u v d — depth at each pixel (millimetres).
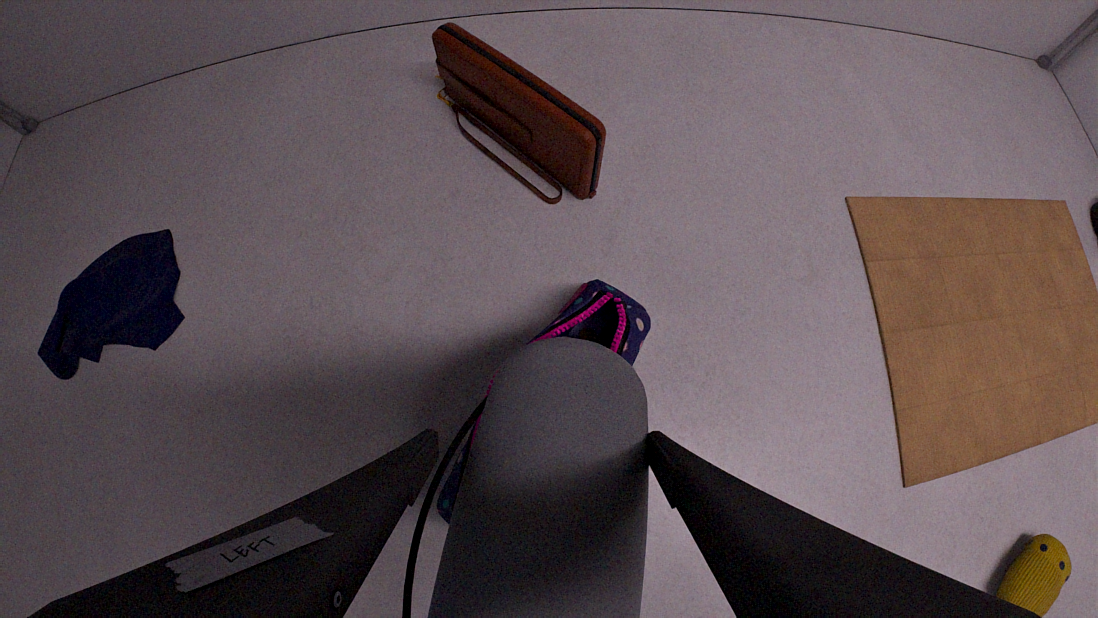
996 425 349
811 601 55
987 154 454
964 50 514
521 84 366
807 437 366
